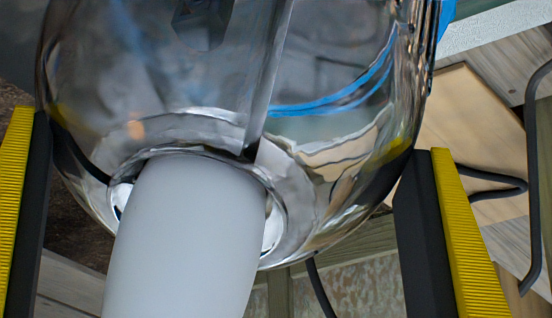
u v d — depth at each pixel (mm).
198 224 95
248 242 98
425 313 104
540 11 557
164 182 99
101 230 2802
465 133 711
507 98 685
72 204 2660
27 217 99
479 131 709
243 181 101
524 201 807
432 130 705
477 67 651
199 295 92
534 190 620
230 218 97
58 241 2854
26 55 2063
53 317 2635
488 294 100
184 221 95
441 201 109
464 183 777
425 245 106
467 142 722
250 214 100
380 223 2700
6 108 2246
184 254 93
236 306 95
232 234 97
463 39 577
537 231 613
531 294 625
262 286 2835
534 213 616
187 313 91
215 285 93
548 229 666
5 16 1953
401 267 113
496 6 544
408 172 114
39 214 99
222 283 94
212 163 100
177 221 95
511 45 632
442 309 100
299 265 2780
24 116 106
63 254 2931
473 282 101
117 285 94
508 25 567
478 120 696
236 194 99
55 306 2569
